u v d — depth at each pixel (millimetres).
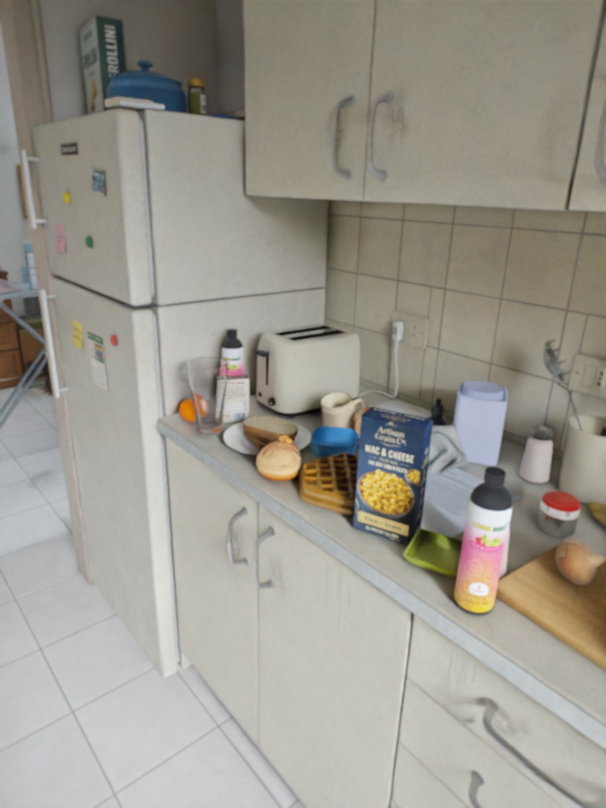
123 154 1167
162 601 1587
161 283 1304
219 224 1358
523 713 719
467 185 896
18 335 4100
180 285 1337
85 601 2043
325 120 1101
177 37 1768
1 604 2017
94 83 1484
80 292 1523
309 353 1356
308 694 1129
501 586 793
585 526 974
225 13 1790
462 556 748
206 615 1444
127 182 1188
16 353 4050
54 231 1579
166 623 1621
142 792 1406
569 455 1049
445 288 1363
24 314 4417
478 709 778
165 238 1279
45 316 1677
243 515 1165
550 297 1167
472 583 740
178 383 1413
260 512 1123
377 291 1533
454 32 859
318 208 1541
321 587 1012
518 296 1221
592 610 752
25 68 1523
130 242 1230
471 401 1150
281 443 1097
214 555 1331
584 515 1007
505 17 796
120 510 1651
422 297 1420
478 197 886
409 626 853
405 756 927
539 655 696
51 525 2489
